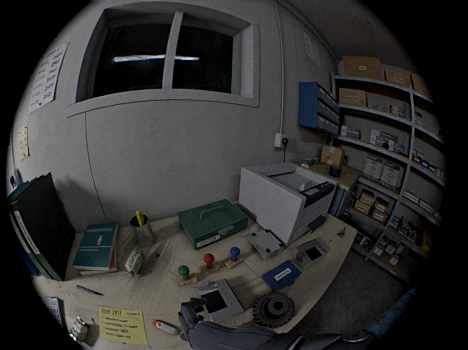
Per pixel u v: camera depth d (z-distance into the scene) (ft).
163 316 0.662
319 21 1.603
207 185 2.210
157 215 1.914
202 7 1.004
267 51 1.869
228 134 2.103
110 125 1.200
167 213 1.995
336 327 1.147
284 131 2.743
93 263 0.780
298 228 1.488
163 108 1.498
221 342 0.241
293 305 0.739
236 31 1.791
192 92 1.594
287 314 0.671
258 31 1.593
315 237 1.599
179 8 0.936
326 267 1.100
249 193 2.042
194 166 1.993
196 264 1.268
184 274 0.949
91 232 1.150
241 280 1.110
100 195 1.352
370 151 3.510
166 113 1.542
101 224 1.349
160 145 1.644
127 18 0.724
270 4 1.325
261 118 2.323
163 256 1.299
